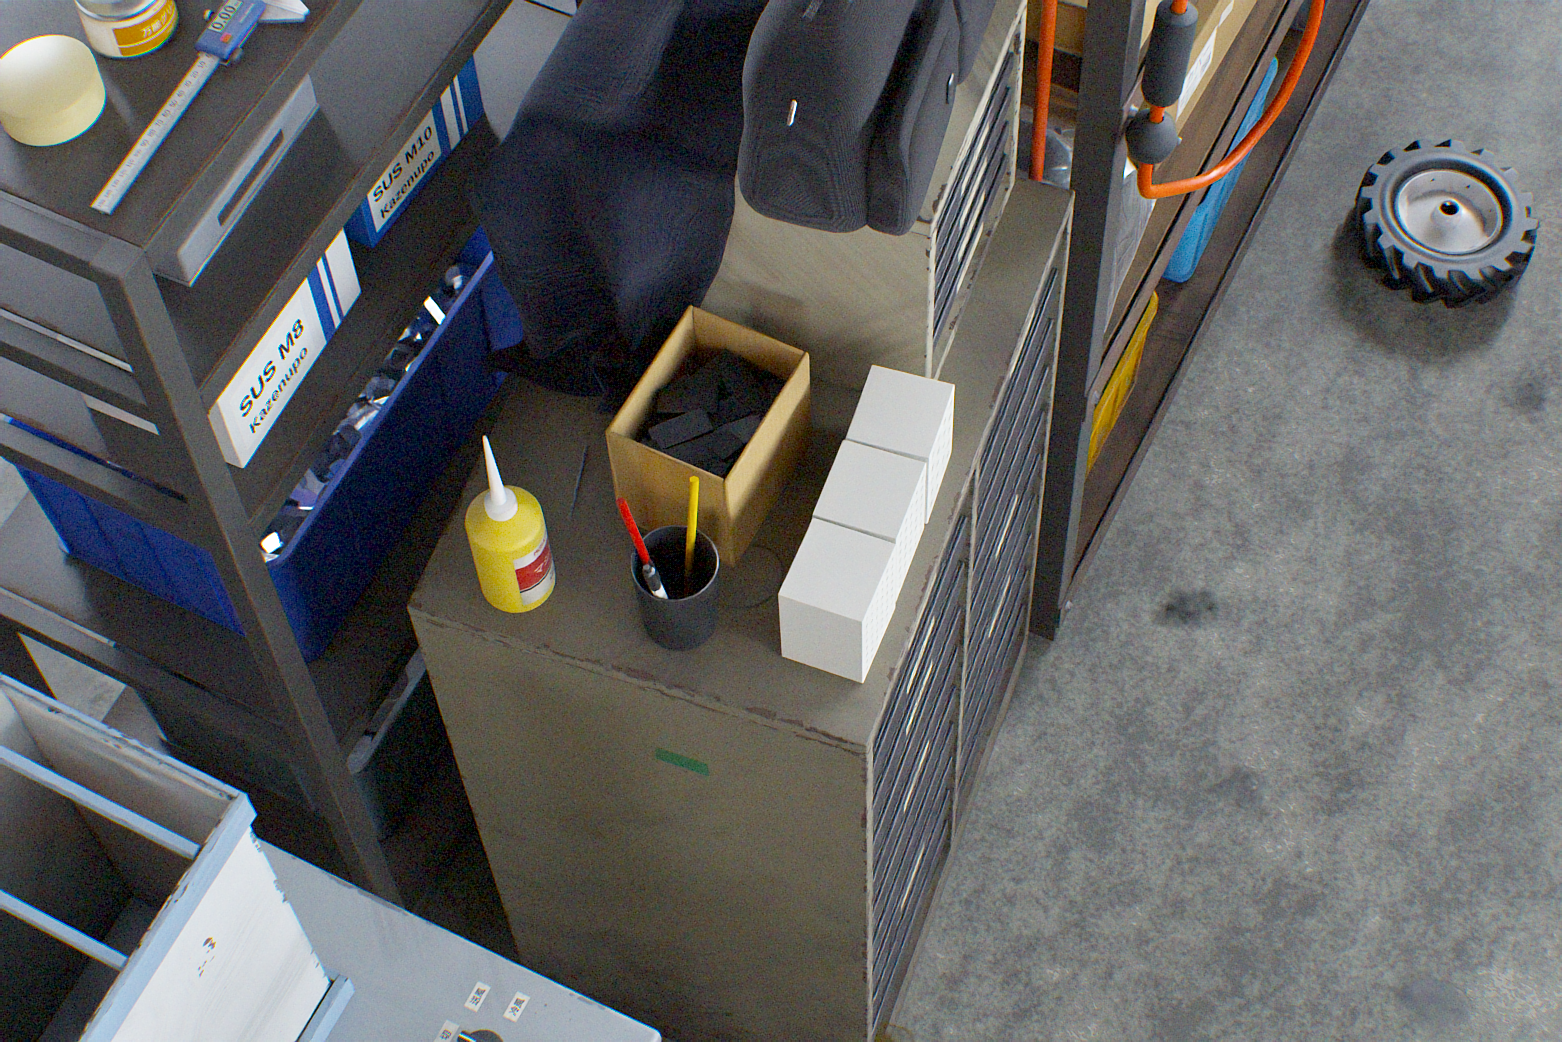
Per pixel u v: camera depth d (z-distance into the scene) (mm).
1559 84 3619
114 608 2571
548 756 2304
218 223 2013
